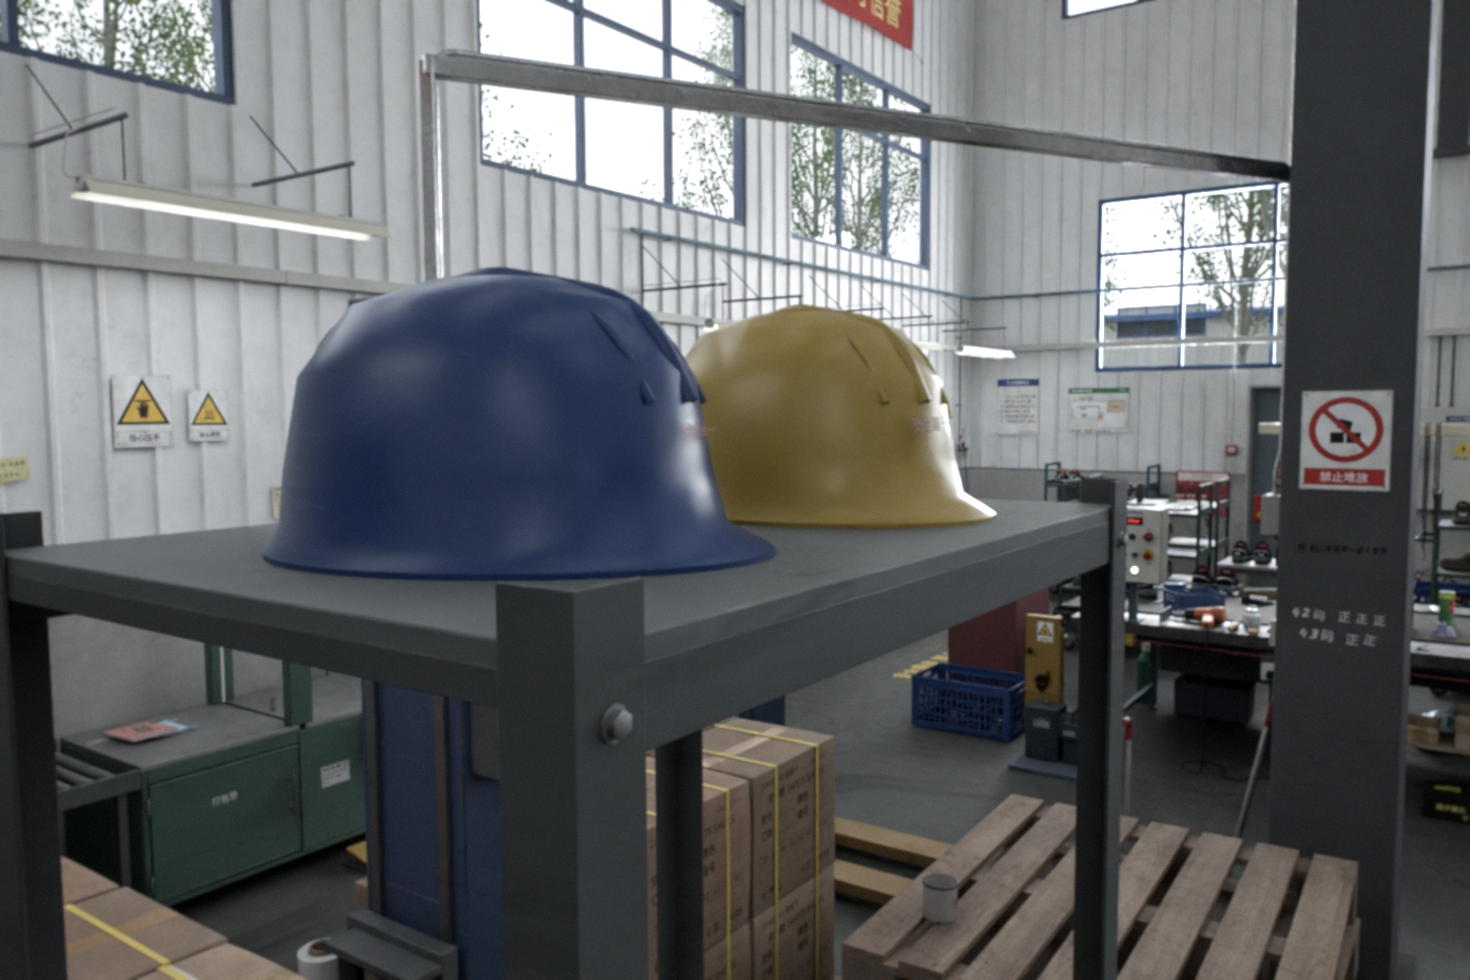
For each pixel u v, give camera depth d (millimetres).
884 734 6158
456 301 518
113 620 511
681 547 513
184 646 4667
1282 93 9680
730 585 465
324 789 4370
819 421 704
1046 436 11137
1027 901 2805
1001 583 637
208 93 4692
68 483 4277
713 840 2659
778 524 695
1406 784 5300
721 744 3080
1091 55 10627
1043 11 10849
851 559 543
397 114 5475
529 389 497
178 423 4626
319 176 5129
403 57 5491
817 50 8794
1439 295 9123
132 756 3887
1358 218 3210
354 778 4484
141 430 4479
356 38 5263
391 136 5450
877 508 694
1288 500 3367
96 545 617
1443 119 8830
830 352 718
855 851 4535
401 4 5468
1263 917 2710
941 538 629
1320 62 3239
